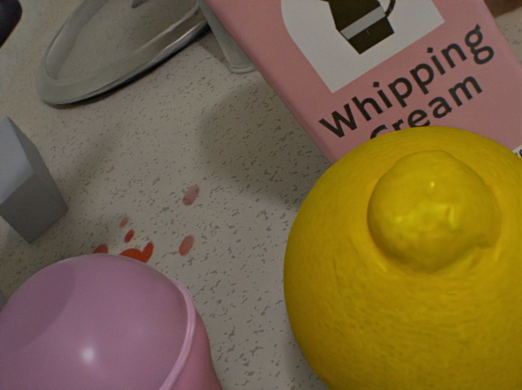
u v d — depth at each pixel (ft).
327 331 0.631
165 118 1.481
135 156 1.449
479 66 0.834
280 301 1.002
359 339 0.613
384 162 0.629
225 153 1.292
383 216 0.575
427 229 0.565
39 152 1.696
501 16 1.134
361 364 0.623
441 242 0.566
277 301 1.005
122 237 1.296
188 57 1.598
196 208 1.235
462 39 0.818
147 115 1.529
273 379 0.923
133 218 1.316
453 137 0.643
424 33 0.809
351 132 0.856
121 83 1.678
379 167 0.627
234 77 1.440
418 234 0.567
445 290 0.585
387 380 0.621
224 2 0.775
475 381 0.612
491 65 0.836
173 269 1.166
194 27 1.595
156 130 1.469
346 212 0.621
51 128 1.744
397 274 0.591
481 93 0.848
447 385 0.612
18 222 1.432
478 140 0.646
